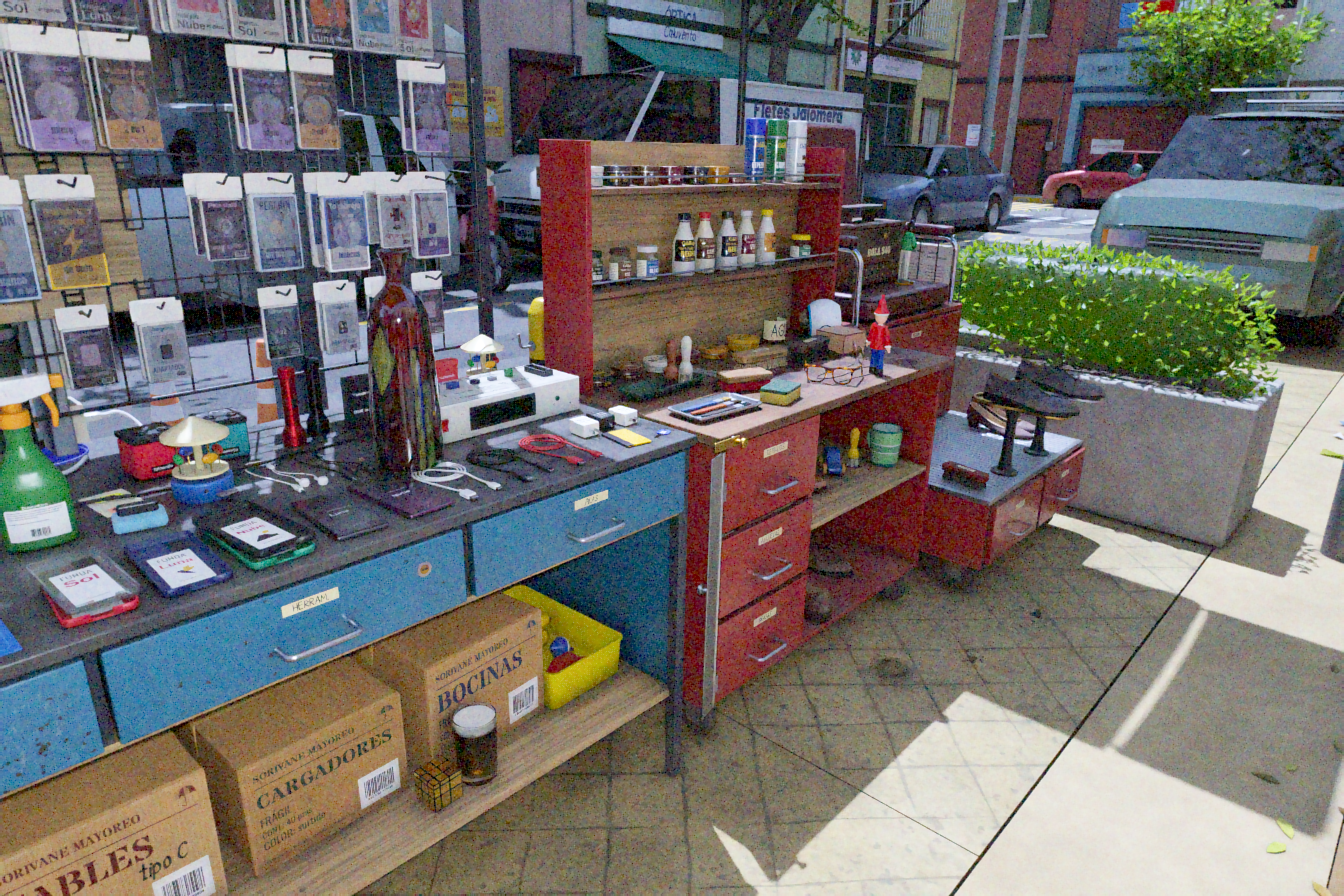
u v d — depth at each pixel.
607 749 1.962
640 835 1.720
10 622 0.952
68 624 0.941
